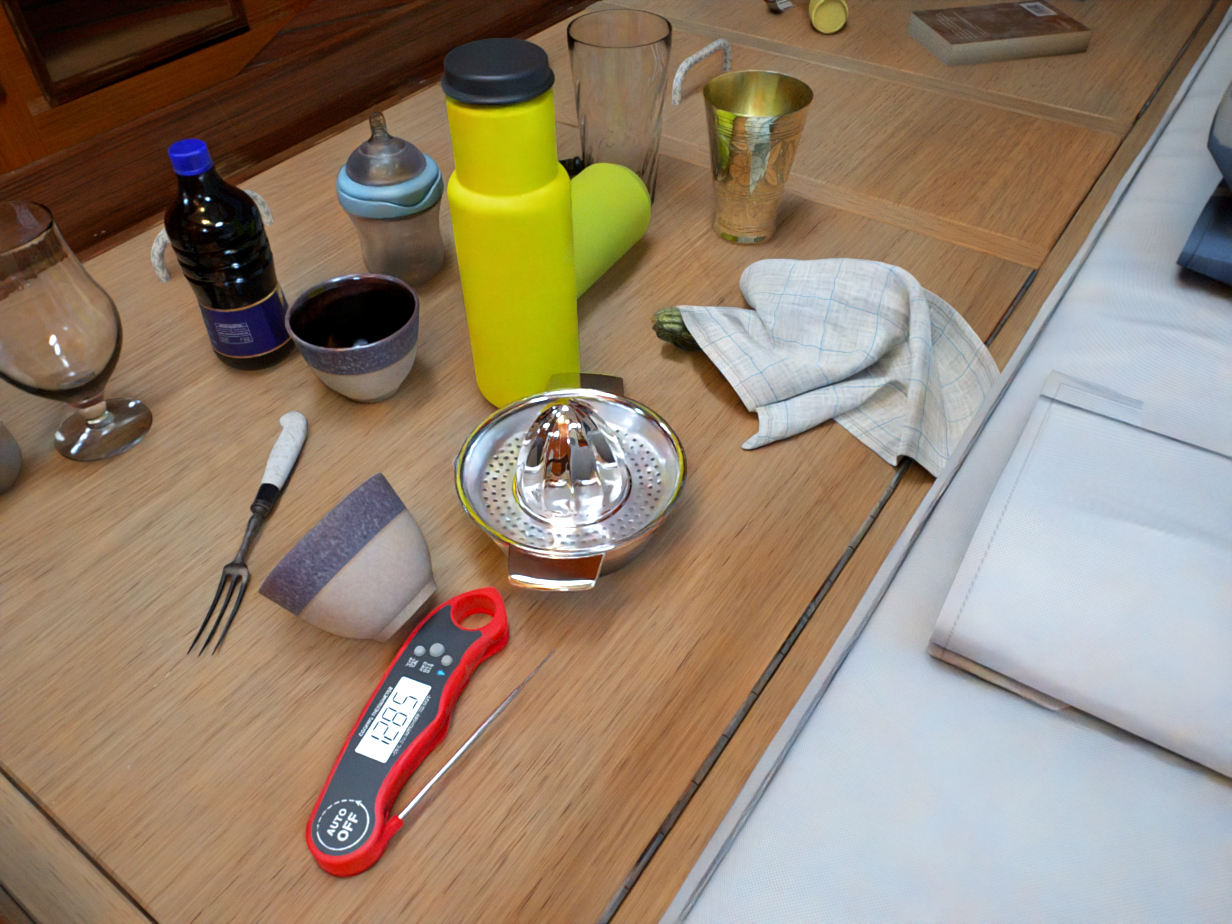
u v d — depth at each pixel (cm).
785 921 29.5
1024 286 74.2
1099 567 33.7
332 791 43.2
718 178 76.4
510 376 60.8
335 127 97.5
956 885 29.9
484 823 44.0
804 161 90.9
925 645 37.1
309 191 87.8
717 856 31.7
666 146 93.4
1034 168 89.2
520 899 41.5
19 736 47.5
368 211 68.8
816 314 65.9
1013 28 108.0
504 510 54.0
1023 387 48.6
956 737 33.8
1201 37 111.9
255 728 47.7
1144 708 32.0
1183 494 40.6
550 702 48.5
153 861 42.9
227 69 183.5
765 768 34.8
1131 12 118.1
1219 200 53.9
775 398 63.3
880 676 36.3
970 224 82.1
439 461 61.5
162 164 86.2
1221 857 30.1
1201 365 48.3
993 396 49.4
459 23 109.9
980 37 106.2
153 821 44.2
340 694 49.0
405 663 48.1
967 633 34.4
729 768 45.8
